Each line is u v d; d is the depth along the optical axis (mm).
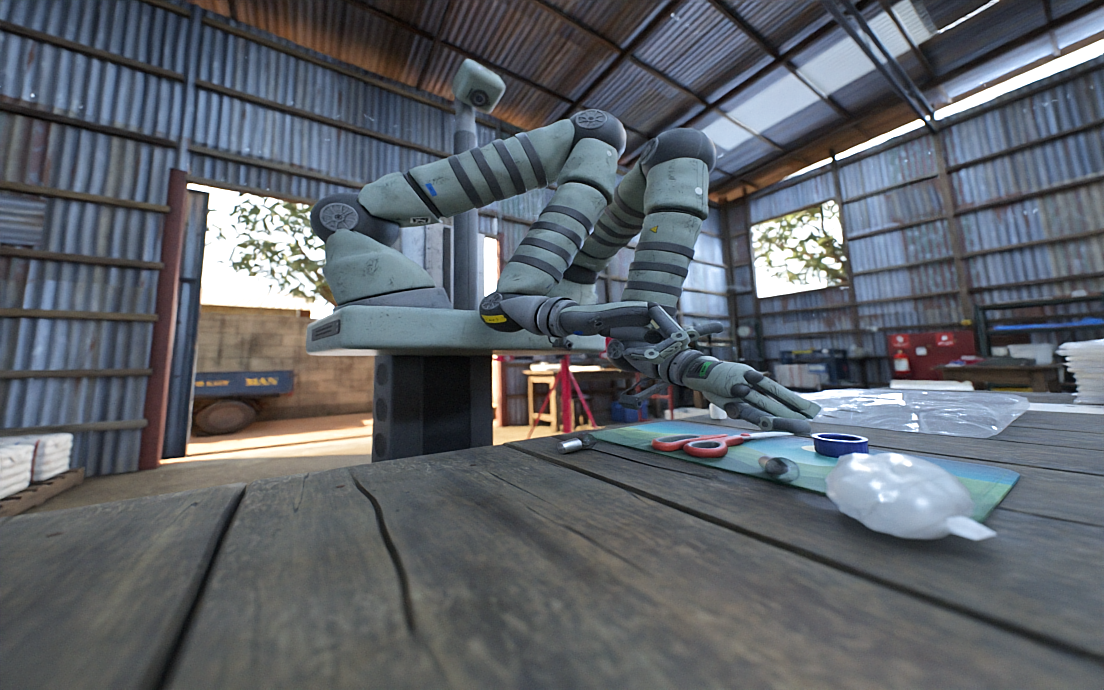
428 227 846
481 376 892
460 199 559
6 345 2522
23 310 2543
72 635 136
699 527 214
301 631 136
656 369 476
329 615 144
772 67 4278
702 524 218
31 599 158
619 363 519
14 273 2582
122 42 3035
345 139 3883
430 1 3510
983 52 4375
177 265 3021
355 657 123
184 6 3273
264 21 3635
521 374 4662
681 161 499
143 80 3080
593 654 122
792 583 159
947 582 157
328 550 196
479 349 579
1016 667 113
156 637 134
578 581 163
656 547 192
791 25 3920
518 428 4291
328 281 548
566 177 527
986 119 4757
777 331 6731
